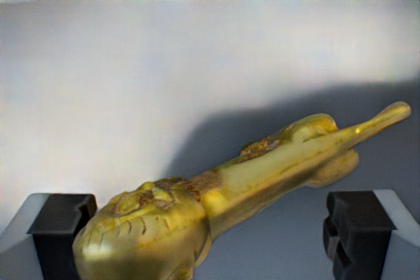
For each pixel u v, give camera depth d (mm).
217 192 92
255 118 130
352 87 133
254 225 126
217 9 133
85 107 128
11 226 86
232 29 133
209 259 124
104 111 128
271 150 99
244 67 132
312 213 127
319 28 134
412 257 81
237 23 133
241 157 101
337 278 94
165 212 76
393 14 136
